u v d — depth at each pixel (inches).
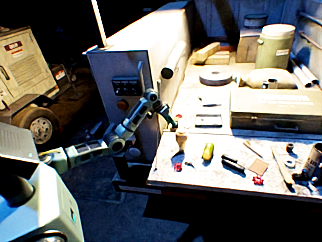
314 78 68.95
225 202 73.03
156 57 47.24
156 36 49.62
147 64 43.11
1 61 86.52
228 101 66.25
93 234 68.01
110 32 196.95
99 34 42.67
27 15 184.83
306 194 37.18
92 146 37.76
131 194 79.40
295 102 51.63
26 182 23.91
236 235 63.59
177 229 66.79
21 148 20.74
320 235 61.44
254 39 85.92
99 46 44.32
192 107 64.88
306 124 48.59
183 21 83.86
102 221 71.44
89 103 144.80
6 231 21.08
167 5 104.96
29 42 99.14
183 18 83.52
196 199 55.30
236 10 114.09
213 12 117.30
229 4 113.39
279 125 50.45
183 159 47.07
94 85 170.46
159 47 49.40
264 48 74.66
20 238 20.66
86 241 66.07
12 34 90.82
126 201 76.99
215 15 118.04
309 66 76.69
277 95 55.22
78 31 168.60
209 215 69.61
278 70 71.32
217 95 70.16
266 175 41.36
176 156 48.07
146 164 62.11
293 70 78.28
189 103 67.08
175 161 46.79
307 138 48.99
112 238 66.36
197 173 43.38
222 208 71.27
